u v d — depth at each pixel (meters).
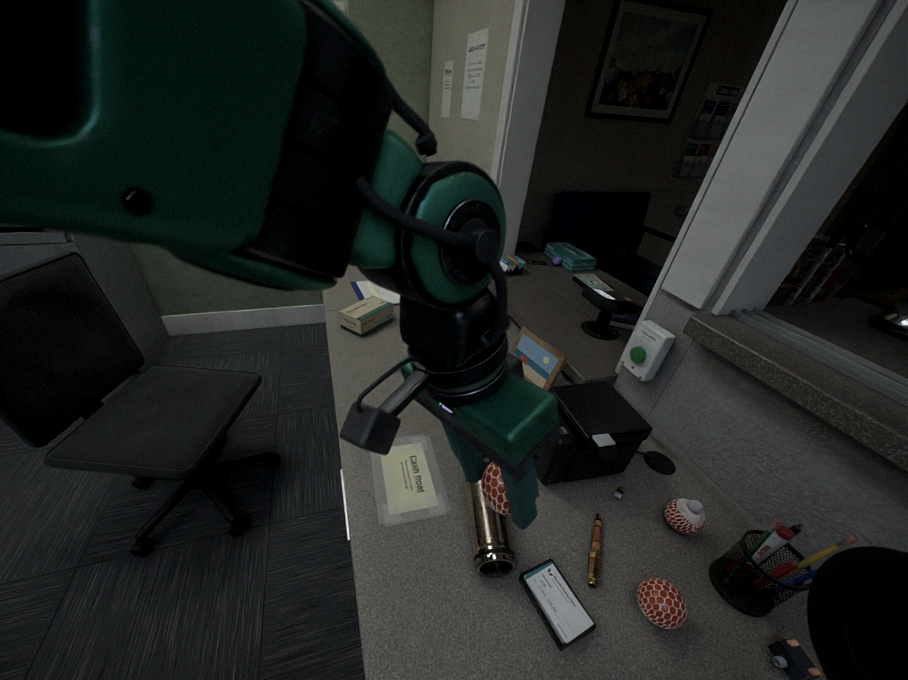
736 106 2.487
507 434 0.212
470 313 0.194
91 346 1.113
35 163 0.061
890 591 0.252
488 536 0.532
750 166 0.560
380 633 0.477
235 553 1.246
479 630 0.487
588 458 0.650
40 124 0.070
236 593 1.147
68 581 1.144
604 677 0.455
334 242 0.130
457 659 0.460
